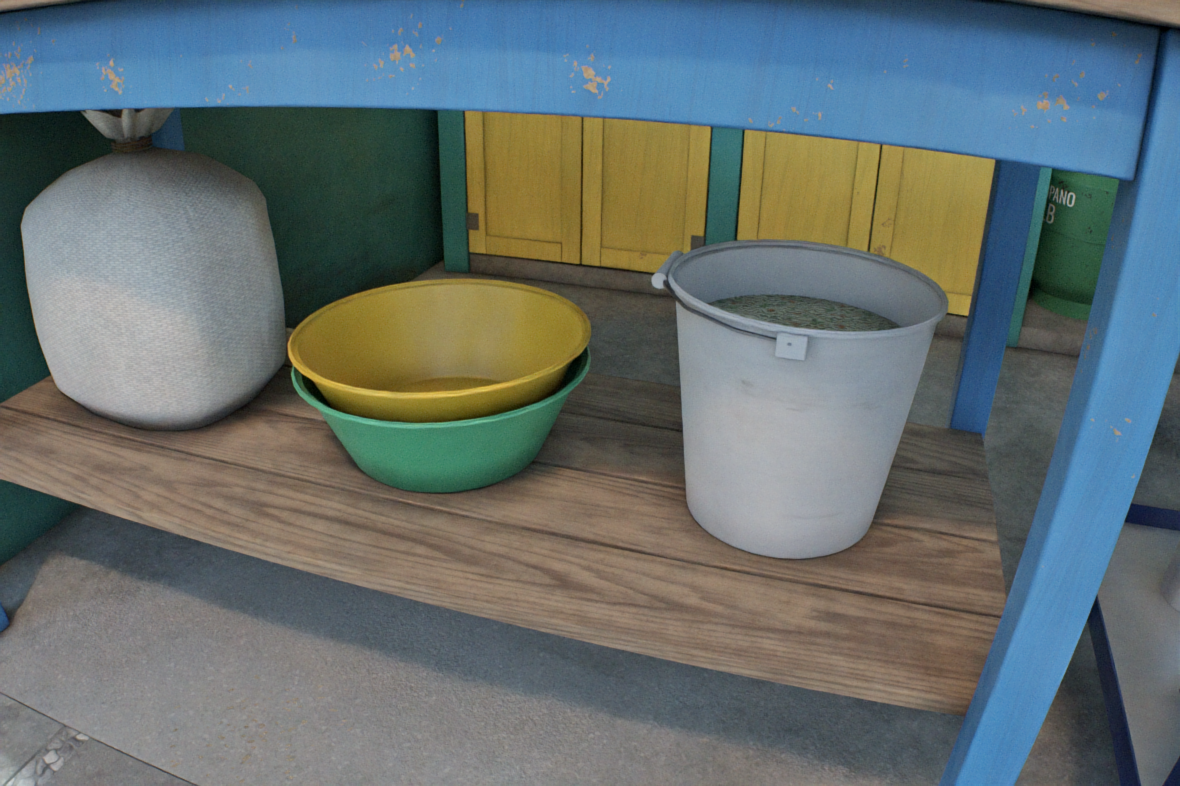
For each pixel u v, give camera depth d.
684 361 0.842
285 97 0.580
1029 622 0.572
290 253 1.916
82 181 0.961
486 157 2.382
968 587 0.820
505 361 1.122
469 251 2.521
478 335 1.132
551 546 0.877
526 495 0.960
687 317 0.805
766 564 0.855
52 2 0.558
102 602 1.201
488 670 1.126
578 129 2.261
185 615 1.190
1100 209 2.028
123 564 1.286
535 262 2.480
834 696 1.088
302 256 1.963
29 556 1.286
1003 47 0.434
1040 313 2.222
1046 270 2.191
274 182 1.812
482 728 1.035
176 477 0.970
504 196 2.419
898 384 0.770
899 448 1.067
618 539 0.890
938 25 0.440
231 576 1.277
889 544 0.886
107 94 0.625
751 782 0.965
